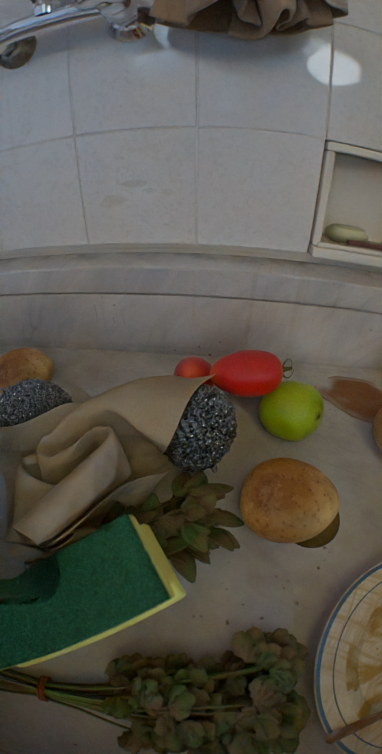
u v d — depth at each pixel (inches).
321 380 15.57
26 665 5.91
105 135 11.84
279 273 13.50
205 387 11.01
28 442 10.69
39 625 5.71
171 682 5.41
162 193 13.65
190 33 8.27
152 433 10.03
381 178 12.91
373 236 15.24
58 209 14.54
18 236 15.72
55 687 5.53
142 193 13.73
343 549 8.97
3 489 10.94
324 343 15.56
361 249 13.37
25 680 5.51
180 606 7.98
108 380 15.83
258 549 9.32
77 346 17.84
